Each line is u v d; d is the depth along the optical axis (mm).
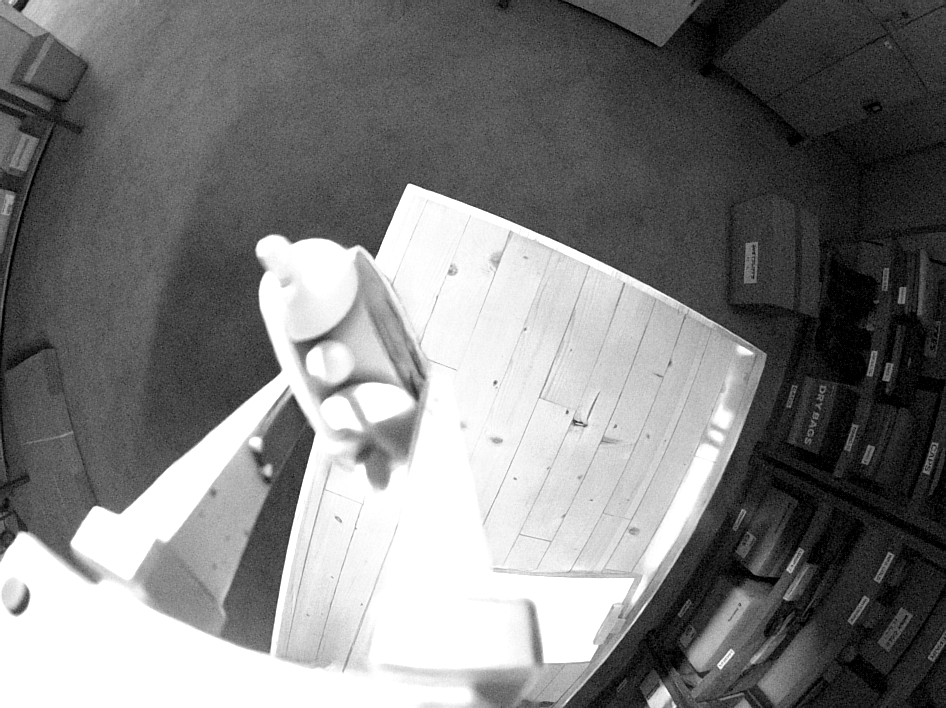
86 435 1167
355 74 1154
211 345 1201
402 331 141
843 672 552
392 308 142
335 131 1172
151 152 1099
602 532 501
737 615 1070
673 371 488
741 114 1273
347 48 1139
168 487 54
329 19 1114
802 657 864
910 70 399
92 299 1126
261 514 1265
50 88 766
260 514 1265
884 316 857
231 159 1145
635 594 519
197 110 1103
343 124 1172
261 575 1286
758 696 920
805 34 666
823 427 1087
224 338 1203
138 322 1162
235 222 1171
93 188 1073
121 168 1086
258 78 1118
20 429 1013
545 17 1180
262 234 1185
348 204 1201
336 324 93
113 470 1194
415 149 1201
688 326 484
